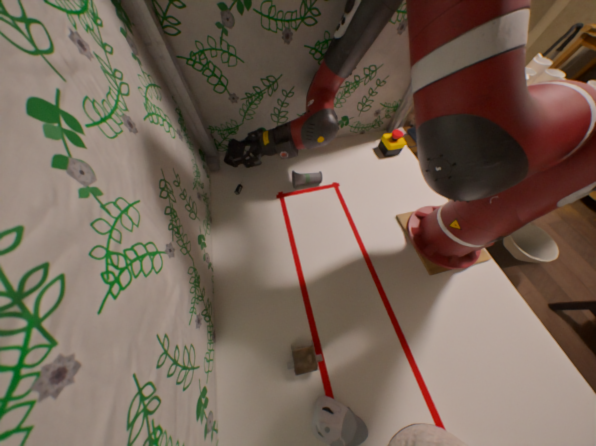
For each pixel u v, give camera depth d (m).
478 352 0.432
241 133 0.661
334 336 0.442
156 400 0.233
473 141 0.222
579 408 0.389
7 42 0.158
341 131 0.758
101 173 0.222
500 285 0.505
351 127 0.753
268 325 0.451
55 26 0.203
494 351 0.433
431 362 0.422
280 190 0.646
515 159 0.220
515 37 0.185
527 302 1.304
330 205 0.619
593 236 1.559
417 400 0.390
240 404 0.383
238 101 0.567
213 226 0.576
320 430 0.319
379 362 0.420
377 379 0.406
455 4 0.187
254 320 0.456
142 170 0.299
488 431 0.370
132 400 0.202
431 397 0.393
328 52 0.461
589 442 0.366
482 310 0.475
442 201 0.634
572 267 1.429
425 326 0.455
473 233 0.423
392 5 0.362
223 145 0.686
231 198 0.626
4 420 0.116
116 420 0.182
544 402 0.392
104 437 0.168
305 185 0.658
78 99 0.212
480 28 0.185
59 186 0.174
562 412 0.385
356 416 0.371
